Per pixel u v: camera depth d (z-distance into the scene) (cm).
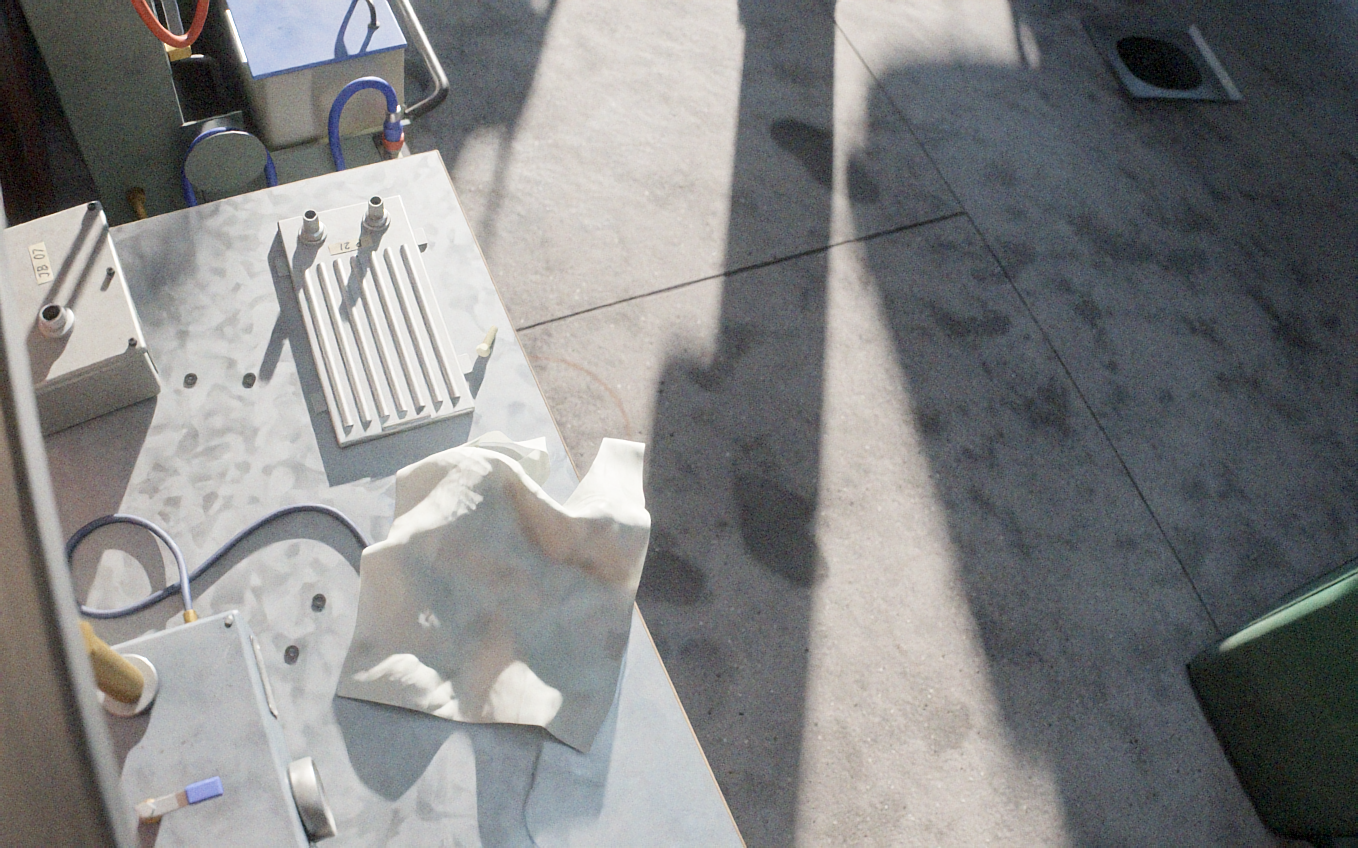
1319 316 277.3
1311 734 178.0
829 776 184.1
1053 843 187.1
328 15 141.0
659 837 89.4
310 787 76.2
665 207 235.7
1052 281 254.7
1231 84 316.3
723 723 184.3
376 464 99.4
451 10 250.5
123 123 126.3
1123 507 227.4
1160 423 241.9
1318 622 169.9
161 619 87.8
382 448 100.2
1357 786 170.2
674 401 212.7
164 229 105.7
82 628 62.5
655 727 93.9
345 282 106.0
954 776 189.2
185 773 73.5
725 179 244.0
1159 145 293.9
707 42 265.5
